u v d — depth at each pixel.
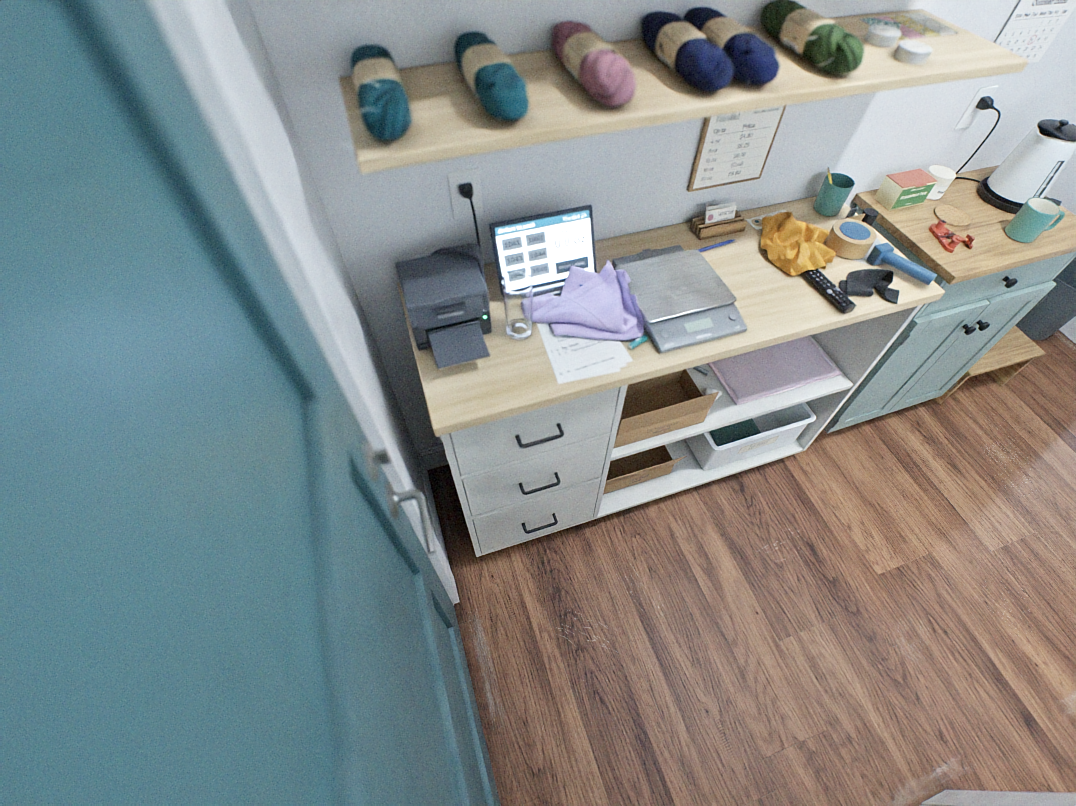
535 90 0.862
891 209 1.508
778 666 1.586
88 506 0.197
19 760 0.141
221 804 0.227
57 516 0.180
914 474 1.984
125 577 0.207
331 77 0.893
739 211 1.461
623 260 1.291
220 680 0.255
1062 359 2.343
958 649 1.614
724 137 1.239
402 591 0.868
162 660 0.215
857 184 1.538
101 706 0.176
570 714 1.508
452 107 0.824
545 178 1.187
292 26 0.819
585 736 1.476
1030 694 1.536
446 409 1.050
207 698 0.240
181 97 0.375
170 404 0.280
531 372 1.108
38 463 0.178
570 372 1.109
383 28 0.862
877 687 1.551
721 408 1.548
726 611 1.683
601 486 1.567
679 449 1.916
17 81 0.217
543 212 1.258
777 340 1.189
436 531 1.700
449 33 0.899
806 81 0.898
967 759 1.440
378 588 0.686
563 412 1.168
